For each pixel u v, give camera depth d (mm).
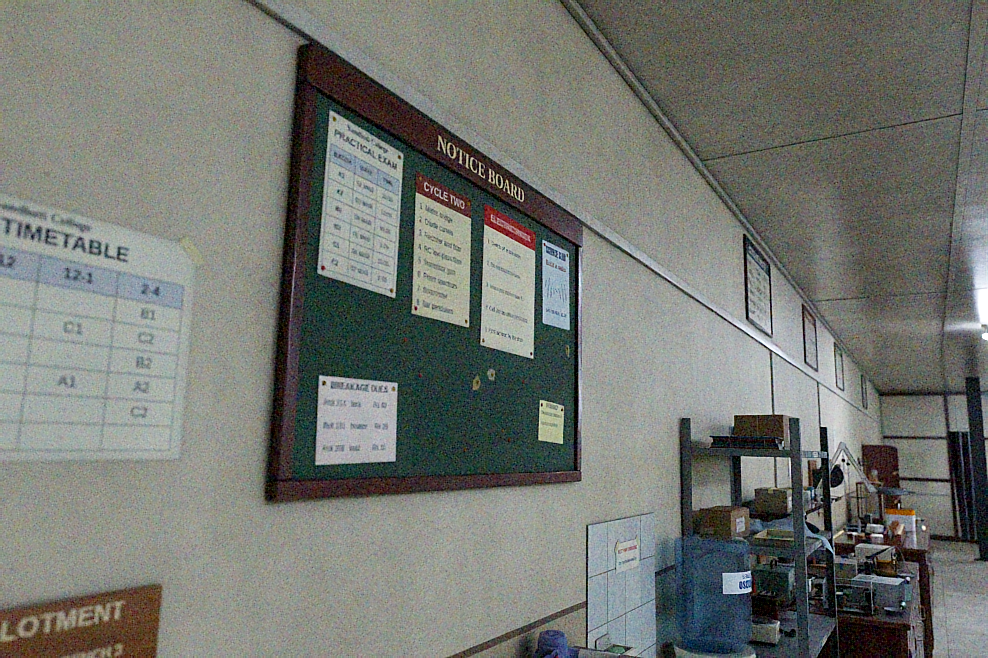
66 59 892
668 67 2618
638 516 2483
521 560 1783
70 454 864
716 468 3443
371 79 1383
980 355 9618
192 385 1015
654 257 2836
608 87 2516
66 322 870
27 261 836
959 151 3253
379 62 1424
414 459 1417
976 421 12054
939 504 14635
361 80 1333
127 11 966
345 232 1285
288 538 1148
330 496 1201
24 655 798
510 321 1779
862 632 3349
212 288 1054
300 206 1181
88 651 857
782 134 3141
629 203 2626
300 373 1173
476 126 1729
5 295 814
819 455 3213
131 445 930
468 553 1584
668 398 2875
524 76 1964
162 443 968
